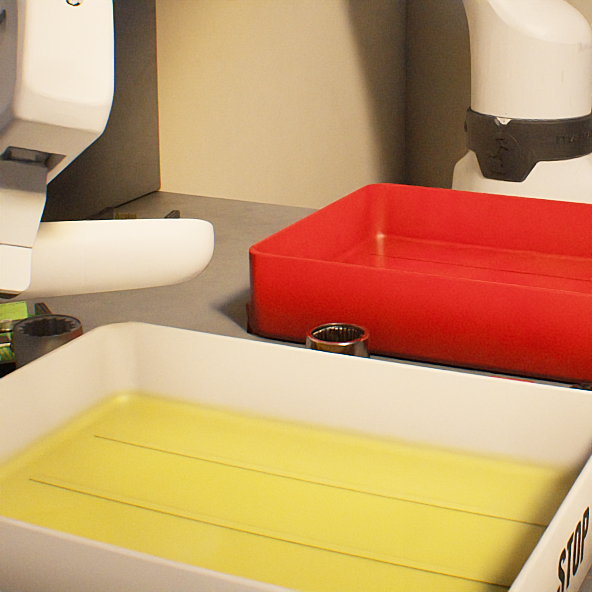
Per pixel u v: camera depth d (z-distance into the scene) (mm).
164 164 1028
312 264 650
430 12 1490
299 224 722
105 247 509
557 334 614
